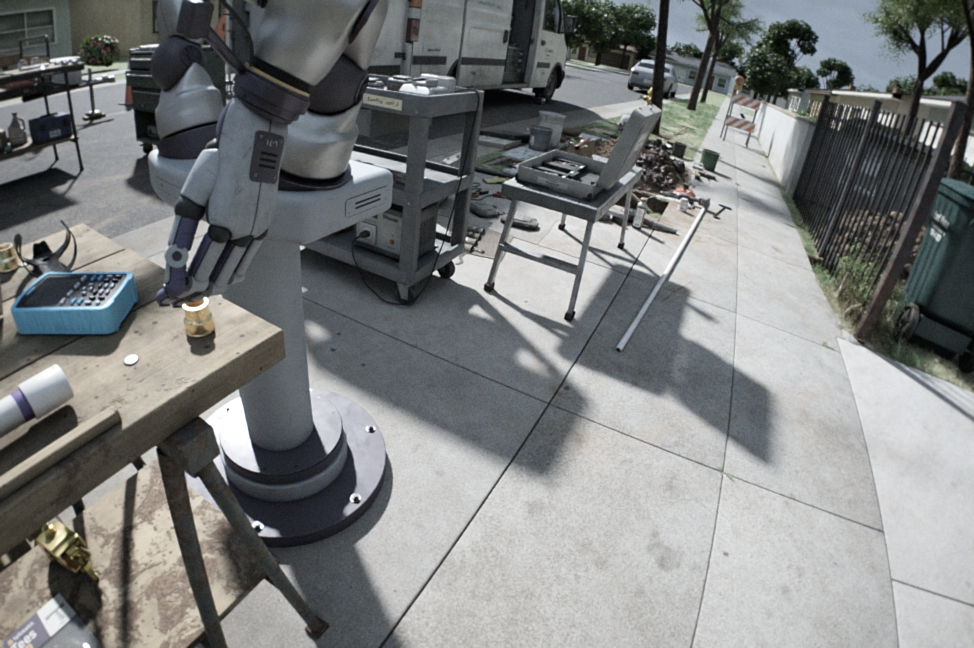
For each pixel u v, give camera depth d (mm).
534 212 3215
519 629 941
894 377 2015
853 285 2521
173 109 771
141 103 3292
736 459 1457
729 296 2524
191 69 775
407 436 1403
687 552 1144
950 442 1600
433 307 2033
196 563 488
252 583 695
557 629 947
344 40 336
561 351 1876
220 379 431
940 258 2117
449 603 979
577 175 2128
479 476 1310
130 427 348
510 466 1354
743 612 989
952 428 1688
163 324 468
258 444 1104
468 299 2125
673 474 1383
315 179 702
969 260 1967
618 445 1471
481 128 5716
